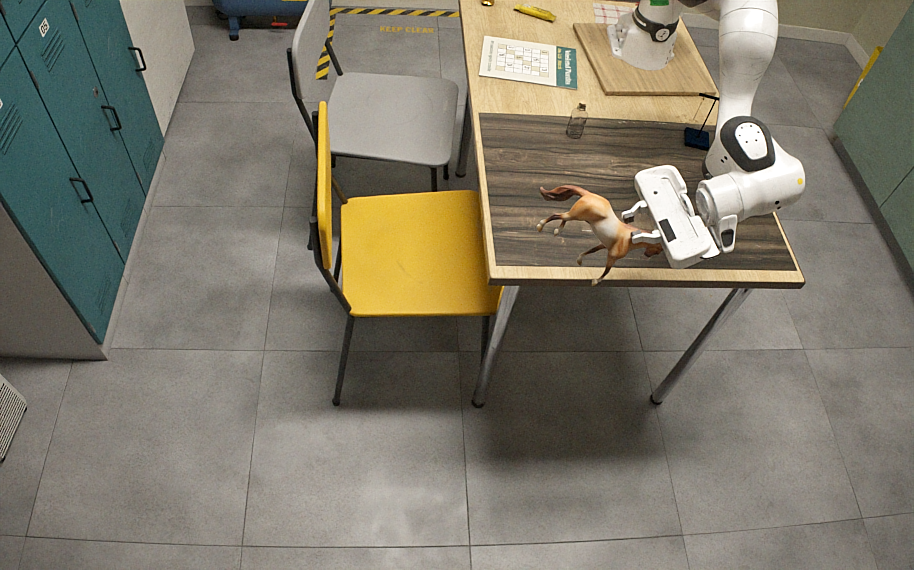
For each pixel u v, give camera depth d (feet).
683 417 6.347
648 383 6.549
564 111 5.230
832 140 9.163
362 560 5.365
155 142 7.378
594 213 3.583
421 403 6.262
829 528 5.724
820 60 10.475
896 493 5.952
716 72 9.907
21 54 4.410
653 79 5.515
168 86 7.869
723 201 3.434
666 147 5.060
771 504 5.848
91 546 5.224
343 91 6.587
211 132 8.286
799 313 7.203
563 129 5.087
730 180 3.461
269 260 7.136
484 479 5.859
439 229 5.580
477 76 5.422
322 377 6.352
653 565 5.473
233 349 6.460
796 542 5.636
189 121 8.391
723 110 3.913
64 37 5.039
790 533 5.686
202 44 9.418
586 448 6.094
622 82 5.448
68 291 5.327
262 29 9.718
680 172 4.900
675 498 5.851
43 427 5.807
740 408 6.439
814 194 8.414
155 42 7.316
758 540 5.638
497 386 6.424
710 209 3.488
